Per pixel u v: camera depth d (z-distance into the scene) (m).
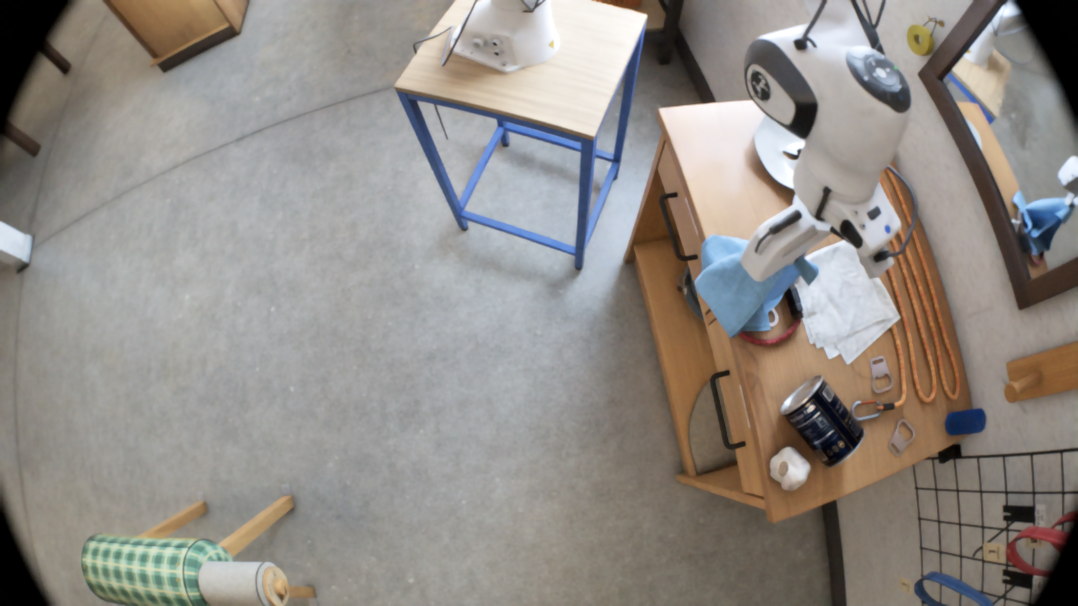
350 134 1.806
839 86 0.341
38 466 1.531
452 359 1.587
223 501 1.497
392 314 1.629
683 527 1.437
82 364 1.644
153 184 1.833
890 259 0.452
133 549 0.865
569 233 1.668
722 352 0.878
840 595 1.274
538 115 0.902
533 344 1.588
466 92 0.922
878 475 0.696
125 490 1.507
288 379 1.592
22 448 1.555
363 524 1.474
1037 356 0.511
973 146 0.575
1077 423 0.421
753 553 1.401
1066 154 0.374
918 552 0.885
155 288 1.704
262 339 1.629
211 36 1.952
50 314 1.720
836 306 0.763
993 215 0.570
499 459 1.511
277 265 1.692
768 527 1.418
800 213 0.483
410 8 1.967
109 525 1.468
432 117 1.802
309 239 1.708
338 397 1.572
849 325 0.754
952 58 0.545
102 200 1.848
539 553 1.438
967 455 0.727
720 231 0.805
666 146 0.927
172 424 1.568
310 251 1.697
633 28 0.951
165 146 1.882
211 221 1.756
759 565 1.390
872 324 0.754
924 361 0.736
